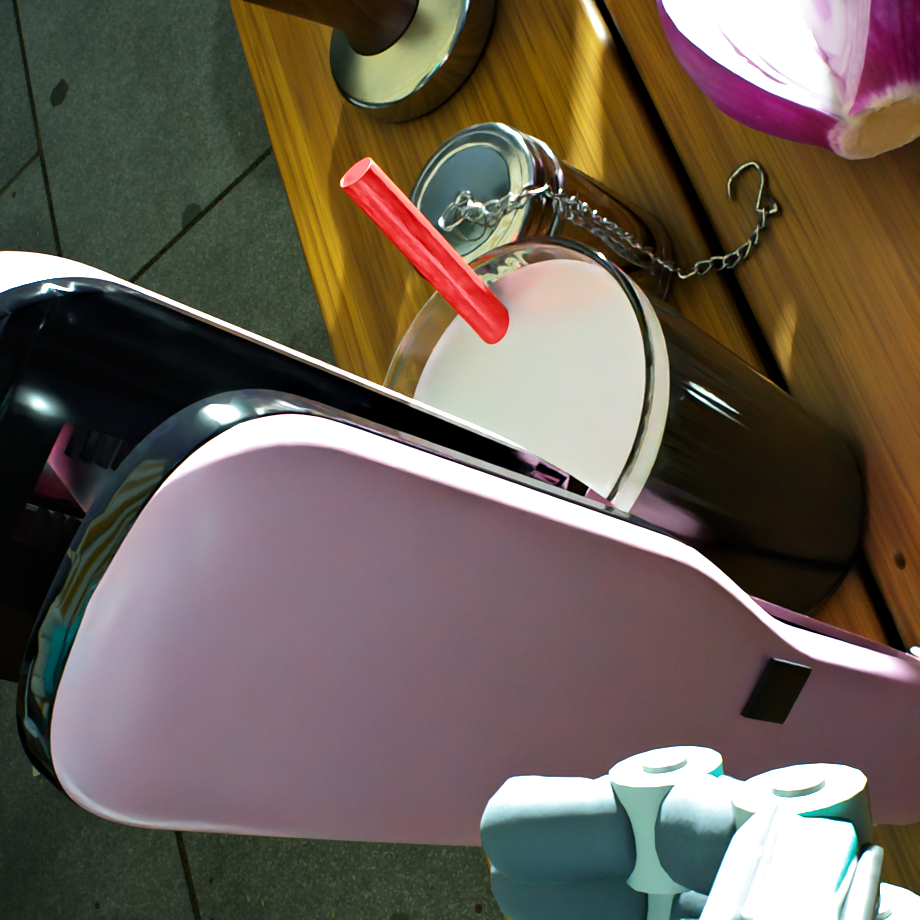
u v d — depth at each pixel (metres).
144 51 2.128
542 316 0.363
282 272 1.844
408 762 0.216
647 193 0.475
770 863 0.106
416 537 0.199
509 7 0.529
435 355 0.380
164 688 0.180
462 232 0.431
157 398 0.217
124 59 2.153
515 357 0.365
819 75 0.390
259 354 0.225
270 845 1.646
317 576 0.189
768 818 0.113
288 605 0.187
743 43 0.396
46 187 2.197
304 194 0.569
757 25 0.399
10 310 0.201
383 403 0.241
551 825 0.129
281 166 0.581
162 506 0.175
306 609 0.190
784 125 0.395
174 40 2.091
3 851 1.913
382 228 0.355
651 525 0.251
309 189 0.568
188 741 0.185
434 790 0.223
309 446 0.184
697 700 0.263
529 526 0.216
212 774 0.191
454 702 0.217
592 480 0.344
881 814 0.344
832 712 0.302
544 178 0.423
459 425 0.253
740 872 0.105
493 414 0.365
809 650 0.292
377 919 1.538
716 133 0.465
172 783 0.187
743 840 0.111
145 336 0.213
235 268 1.898
